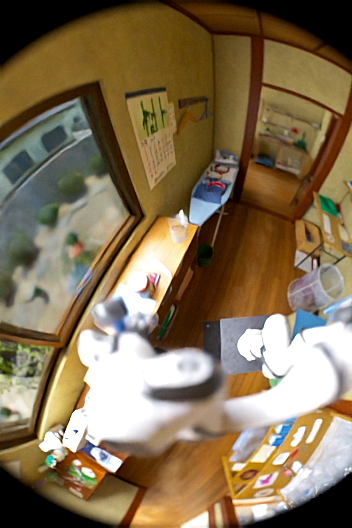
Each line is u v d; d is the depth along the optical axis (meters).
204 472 0.661
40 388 0.442
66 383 0.575
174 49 0.284
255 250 1.850
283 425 0.569
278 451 0.377
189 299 1.654
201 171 1.552
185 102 0.665
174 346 1.444
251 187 2.436
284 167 2.575
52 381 0.504
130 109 0.413
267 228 1.994
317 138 1.710
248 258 1.809
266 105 1.774
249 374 1.230
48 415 0.405
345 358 0.100
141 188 0.754
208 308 1.591
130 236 0.862
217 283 1.706
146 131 0.566
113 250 0.780
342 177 0.975
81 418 0.406
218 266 1.798
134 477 0.608
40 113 0.172
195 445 0.896
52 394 0.468
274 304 1.524
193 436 0.135
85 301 0.682
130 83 0.320
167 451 0.867
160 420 0.104
